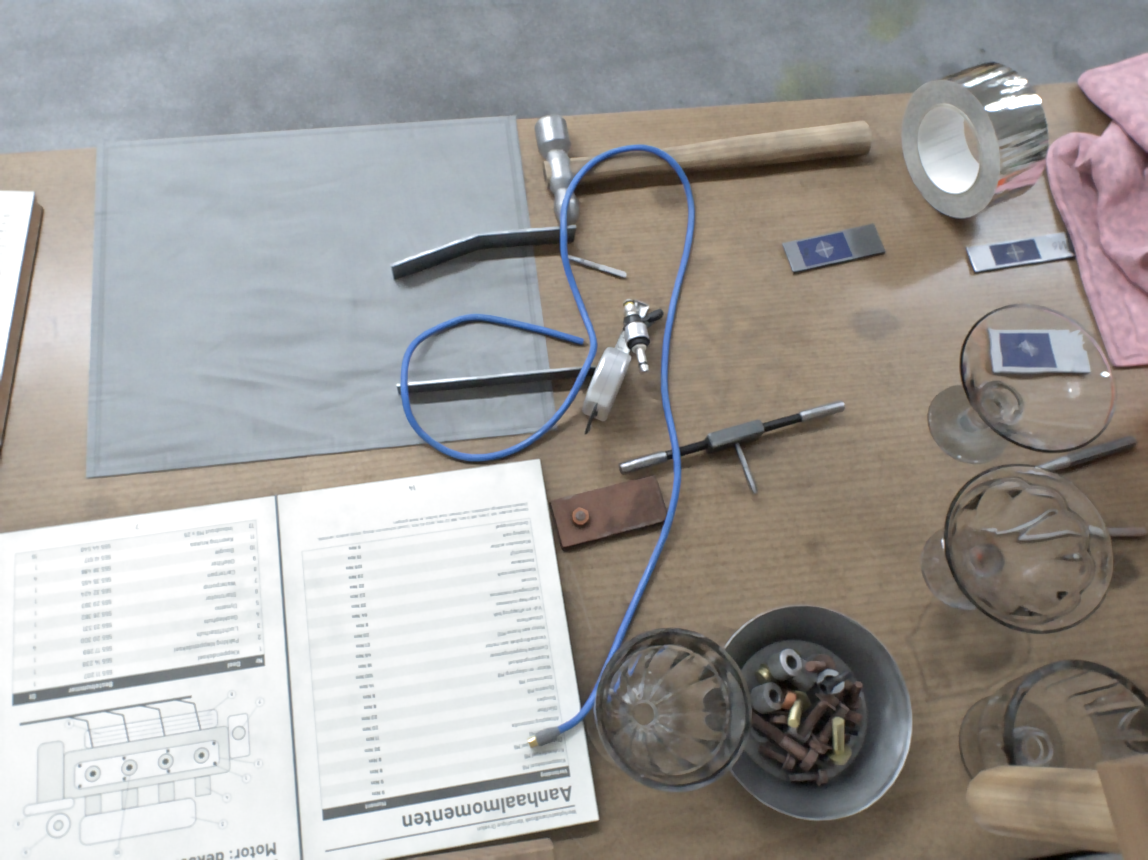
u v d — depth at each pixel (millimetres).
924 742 715
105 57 1925
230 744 670
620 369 738
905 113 853
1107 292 850
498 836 662
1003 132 763
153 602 698
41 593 695
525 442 765
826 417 797
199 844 648
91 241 804
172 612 697
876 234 854
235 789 661
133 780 658
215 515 722
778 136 859
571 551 745
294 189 832
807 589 747
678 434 783
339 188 836
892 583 754
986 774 391
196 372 771
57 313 781
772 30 2063
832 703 671
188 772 662
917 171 869
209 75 1928
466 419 773
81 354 771
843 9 2096
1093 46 2110
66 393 759
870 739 698
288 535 721
